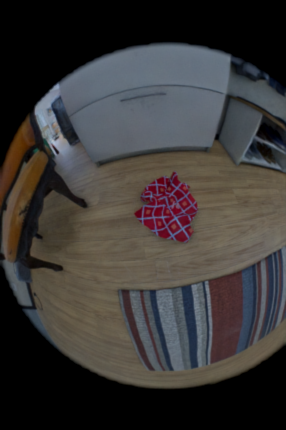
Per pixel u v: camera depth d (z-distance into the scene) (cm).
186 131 48.4
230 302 32.0
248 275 35.8
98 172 60.3
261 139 38.7
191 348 22.4
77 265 38.4
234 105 35.6
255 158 58.0
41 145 12.3
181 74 15.8
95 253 41.4
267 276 34.1
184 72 14.5
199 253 41.8
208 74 13.6
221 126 61.6
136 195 52.2
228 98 35.4
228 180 56.0
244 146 47.6
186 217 41.9
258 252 40.2
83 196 53.4
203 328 27.8
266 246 40.9
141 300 33.8
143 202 50.6
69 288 32.7
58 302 26.4
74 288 33.3
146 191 44.7
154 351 21.5
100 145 46.2
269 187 55.8
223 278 36.5
